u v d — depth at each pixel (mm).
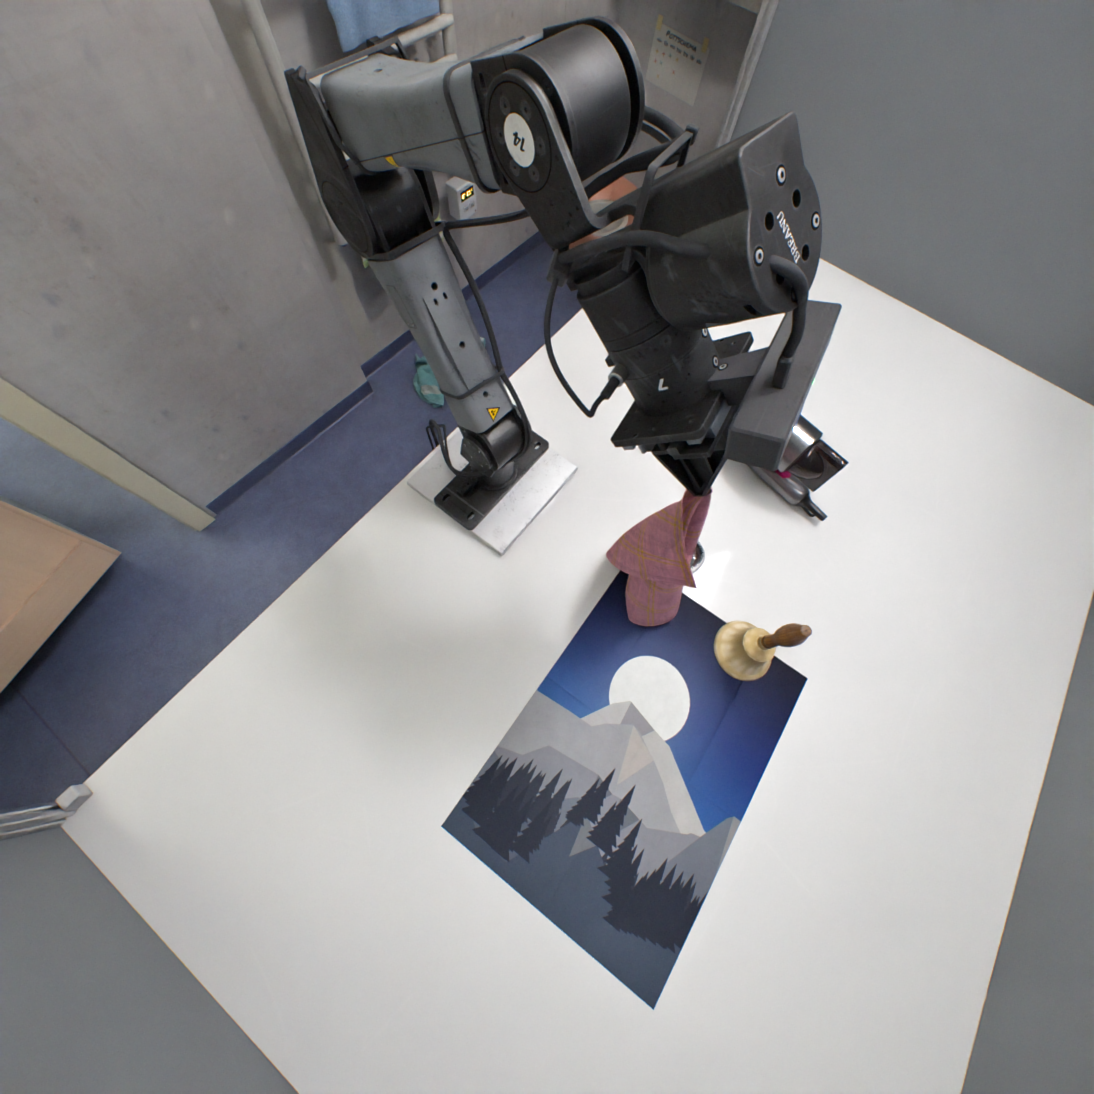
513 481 691
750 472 757
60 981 388
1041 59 630
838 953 524
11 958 378
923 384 859
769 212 193
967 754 616
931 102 718
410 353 1736
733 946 518
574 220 233
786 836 563
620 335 275
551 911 517
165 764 541
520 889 522
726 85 1516
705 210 197
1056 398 873
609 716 598
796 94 806
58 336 885
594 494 719
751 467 743
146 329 992
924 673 653
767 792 580
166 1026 416
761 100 840
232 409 1266
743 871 546
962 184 763
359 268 1387
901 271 901
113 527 1402
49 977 385
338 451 1559
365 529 668
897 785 595
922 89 714
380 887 513
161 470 1211
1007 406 855
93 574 1198
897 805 586
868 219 873
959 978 524
